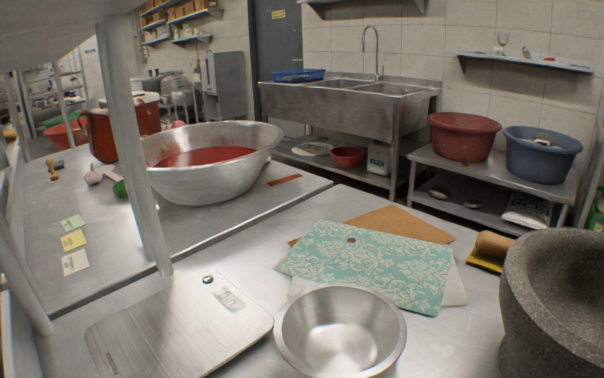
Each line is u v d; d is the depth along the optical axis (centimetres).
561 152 151.8
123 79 36.7
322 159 288.2
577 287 32.1
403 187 277.0
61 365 31.9
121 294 45.2
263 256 54.8
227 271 51.2
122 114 38.2
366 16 272.8
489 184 244.4
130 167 41.4
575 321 30.7
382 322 36.9
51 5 21.0
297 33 350.6
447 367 32.9
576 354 18.3
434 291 44.4
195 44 497.5
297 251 55.2
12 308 31.0
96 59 639.1
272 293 46.4
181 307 41.1
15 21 22.4
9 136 153.0
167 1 472.2
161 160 85.2
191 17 458.2
